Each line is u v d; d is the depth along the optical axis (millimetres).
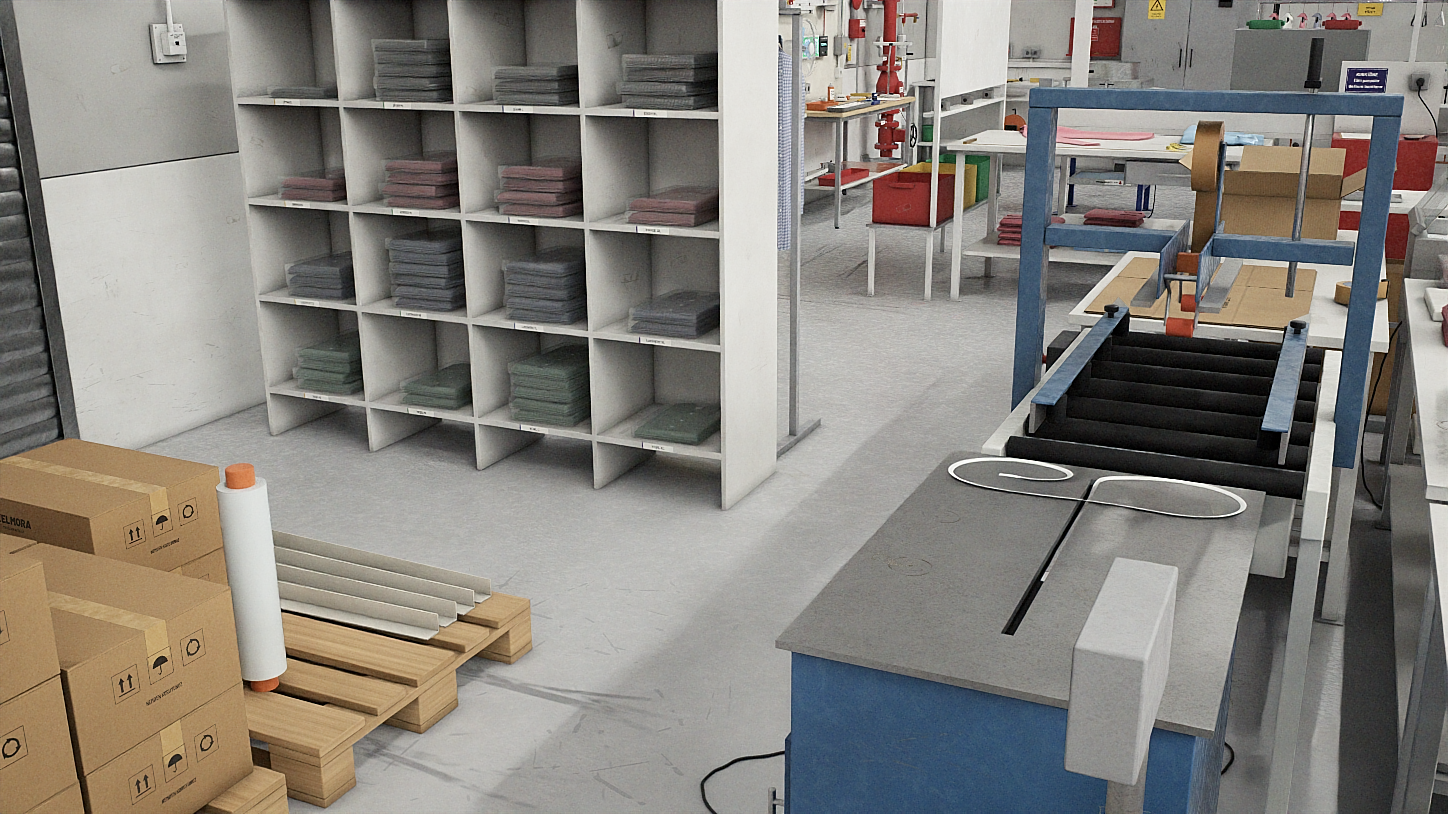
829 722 1858
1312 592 2498
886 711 1814
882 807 1858
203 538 3223
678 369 4875
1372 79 7155
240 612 2924
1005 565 2090
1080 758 1216
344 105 4672
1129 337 3494
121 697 2360
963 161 7271
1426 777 2336
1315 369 3165
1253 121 7535
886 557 2123
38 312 4573
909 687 1789
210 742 2570
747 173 4276
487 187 4676
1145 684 1174
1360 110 2610
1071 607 1944
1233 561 2098
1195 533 2209
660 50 4568
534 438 5150
